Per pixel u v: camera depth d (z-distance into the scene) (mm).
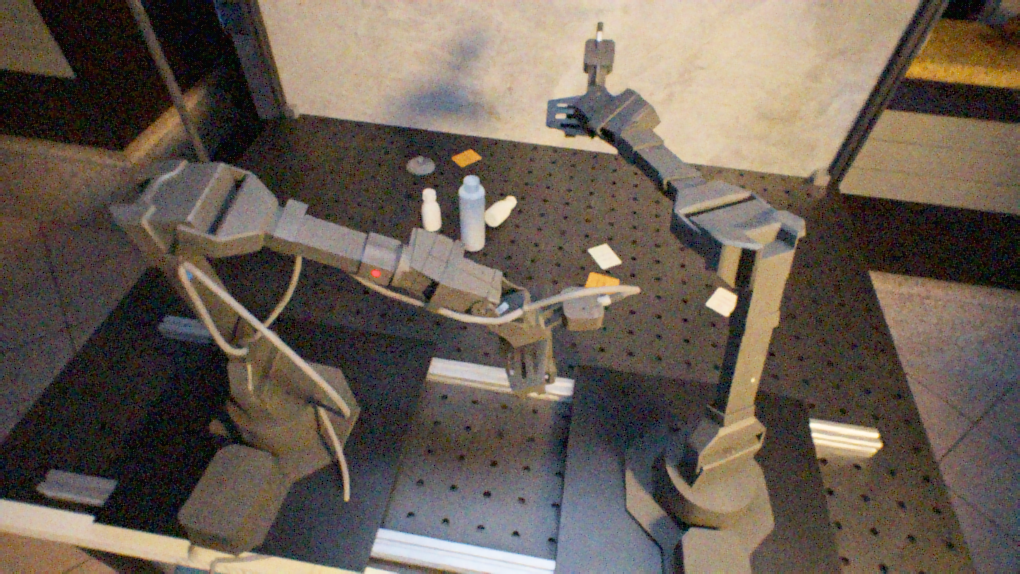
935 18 1084
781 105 1285
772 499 823
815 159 1369
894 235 1719
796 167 1393
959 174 1527
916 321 1917
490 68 1334
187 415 877
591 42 867
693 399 929
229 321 687
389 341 984
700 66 1250
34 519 807
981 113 1391
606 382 945
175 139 2321
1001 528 1715
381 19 1291
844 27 1147
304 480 816
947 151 1485
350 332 994
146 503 787
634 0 1173
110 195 2247
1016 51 1370
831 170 1372
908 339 1986
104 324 1031
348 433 863
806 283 1165
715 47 1216
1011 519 1735
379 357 961
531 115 1407
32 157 2162
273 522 776
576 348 1034
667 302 1116
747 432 700
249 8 1293
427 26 1285
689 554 716
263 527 762
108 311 2133
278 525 773
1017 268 1734
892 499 868
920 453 921
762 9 1147
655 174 671
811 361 1034
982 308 1829
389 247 607
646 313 1095
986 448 1889
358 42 1341
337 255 577
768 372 1014
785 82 1246
